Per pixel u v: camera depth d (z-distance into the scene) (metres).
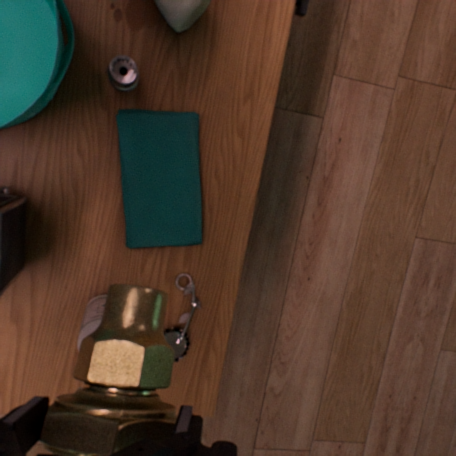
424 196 1.445
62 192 0.481
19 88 0.450
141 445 0.192
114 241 0.503
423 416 1.617
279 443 1.499
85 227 0.493
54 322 0.505
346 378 1.512
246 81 0.503
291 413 1.488
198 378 0.561
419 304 1.522
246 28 0.492
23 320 0.497
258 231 1.337
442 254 1.504
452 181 1.458
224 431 1.443
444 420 1.639
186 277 0.531
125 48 0.468
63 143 0.472
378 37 1.308
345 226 1.402
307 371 1.472
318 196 1.360
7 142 0.460
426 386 1.594
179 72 0.485
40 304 0.498
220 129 0.506
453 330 1.575
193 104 0.494
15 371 0.506
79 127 0.472
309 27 1.255
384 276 1.470
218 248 0.533
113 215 0.497
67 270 0.497
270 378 1.444
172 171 0.486
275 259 1.368
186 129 0.480
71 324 0.510
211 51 0.488
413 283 1.501
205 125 0.502
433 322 1.549
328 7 1.257
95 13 0.456
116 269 0.510
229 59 0.494
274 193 1.325
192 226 0.504
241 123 0.511
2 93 0.447
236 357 1.402
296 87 1.279
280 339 1.426
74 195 0.484
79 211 0.488
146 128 0.471
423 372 1.580
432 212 1.464
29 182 0.471
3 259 0.387
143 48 0.472
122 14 0.462
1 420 0.231
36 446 1.306
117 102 0.476
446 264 1.515
